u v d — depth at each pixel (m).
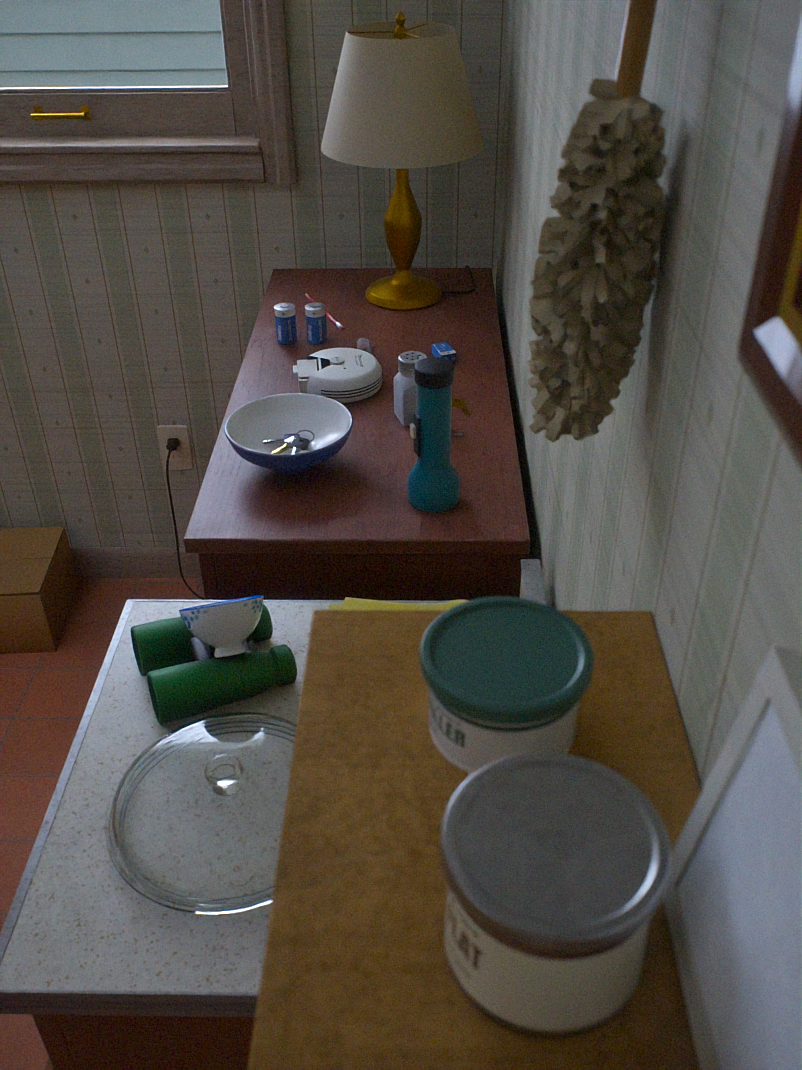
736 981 0.382
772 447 0.415
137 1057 0.871
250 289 2.064
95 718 1.034
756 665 0.434
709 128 0.508
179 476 2.327
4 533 2.350
